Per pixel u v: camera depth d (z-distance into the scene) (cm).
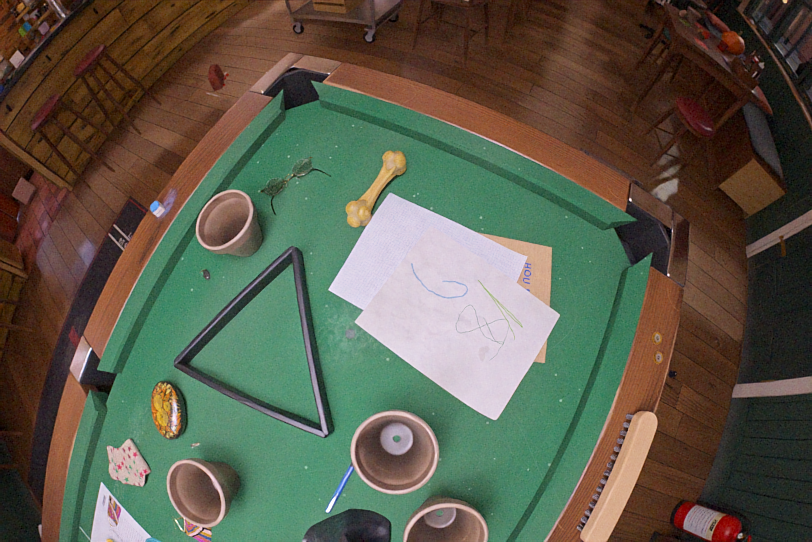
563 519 37.0
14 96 75.0
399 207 56.6
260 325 51.1
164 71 192.9
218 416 46.3
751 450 79.7
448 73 173.5
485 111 59.1
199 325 51.1
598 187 53.7
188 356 47.4
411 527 34.7
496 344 49.0
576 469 39.5
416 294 51.6
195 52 200.9
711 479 95.5
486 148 56.2
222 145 58.5
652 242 54.9
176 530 38.9
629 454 35.5
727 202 147.3
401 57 179.4
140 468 40.6
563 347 49.1
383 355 49.4
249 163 61.3
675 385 116.1
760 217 126.6
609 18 213.6
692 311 126.5
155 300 52.3
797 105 81.7
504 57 180.0
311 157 59.3
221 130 59.9
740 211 145.4
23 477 91.1
